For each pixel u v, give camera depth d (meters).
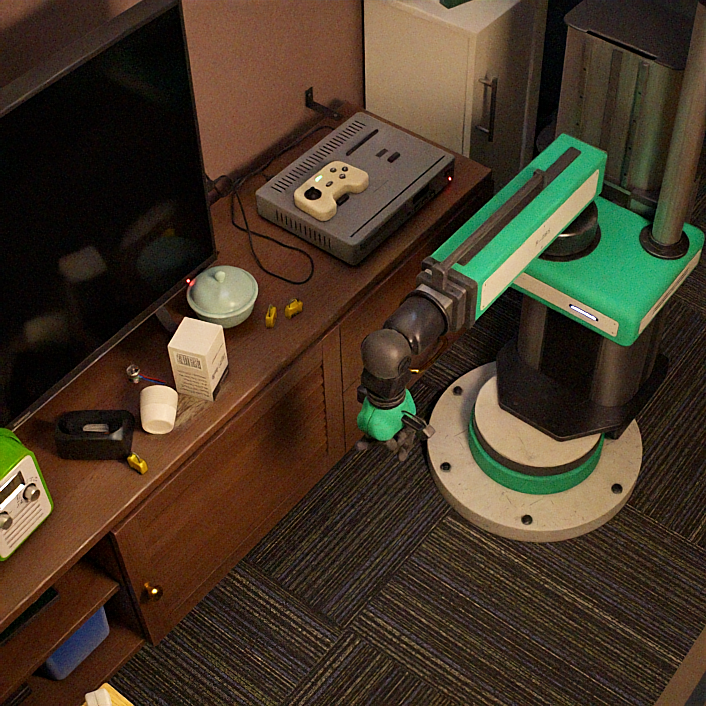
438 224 2.287
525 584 2.370
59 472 1.886
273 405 2.080
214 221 2.279
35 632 1.922
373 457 2.589
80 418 1.940
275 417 2.105
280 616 2.330
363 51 2.601
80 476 1.880
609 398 2.453
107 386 2.006
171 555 2.031
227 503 2.123
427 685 2.228
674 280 1.984
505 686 2.220
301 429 2.215
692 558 2.400
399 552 2.426
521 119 2.732
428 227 2.260
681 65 1.830
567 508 2.435
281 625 2.316
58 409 1.973
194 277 2.088
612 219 2.047
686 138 1.802
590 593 2.352
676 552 2.411
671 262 1.976
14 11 1.733
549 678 2.229
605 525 2.460
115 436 1.869
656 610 2.321
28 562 1.772
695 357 2.767
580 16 1.925
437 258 1.764
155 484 1.885
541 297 2.008
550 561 2.405
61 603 1.959
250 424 2.035
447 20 2.353
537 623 2.310
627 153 1.995
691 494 2.507
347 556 2.422
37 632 1.922
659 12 1.936
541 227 1.834
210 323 1.935
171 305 2.131
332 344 2.145
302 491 2.346
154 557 1.991
